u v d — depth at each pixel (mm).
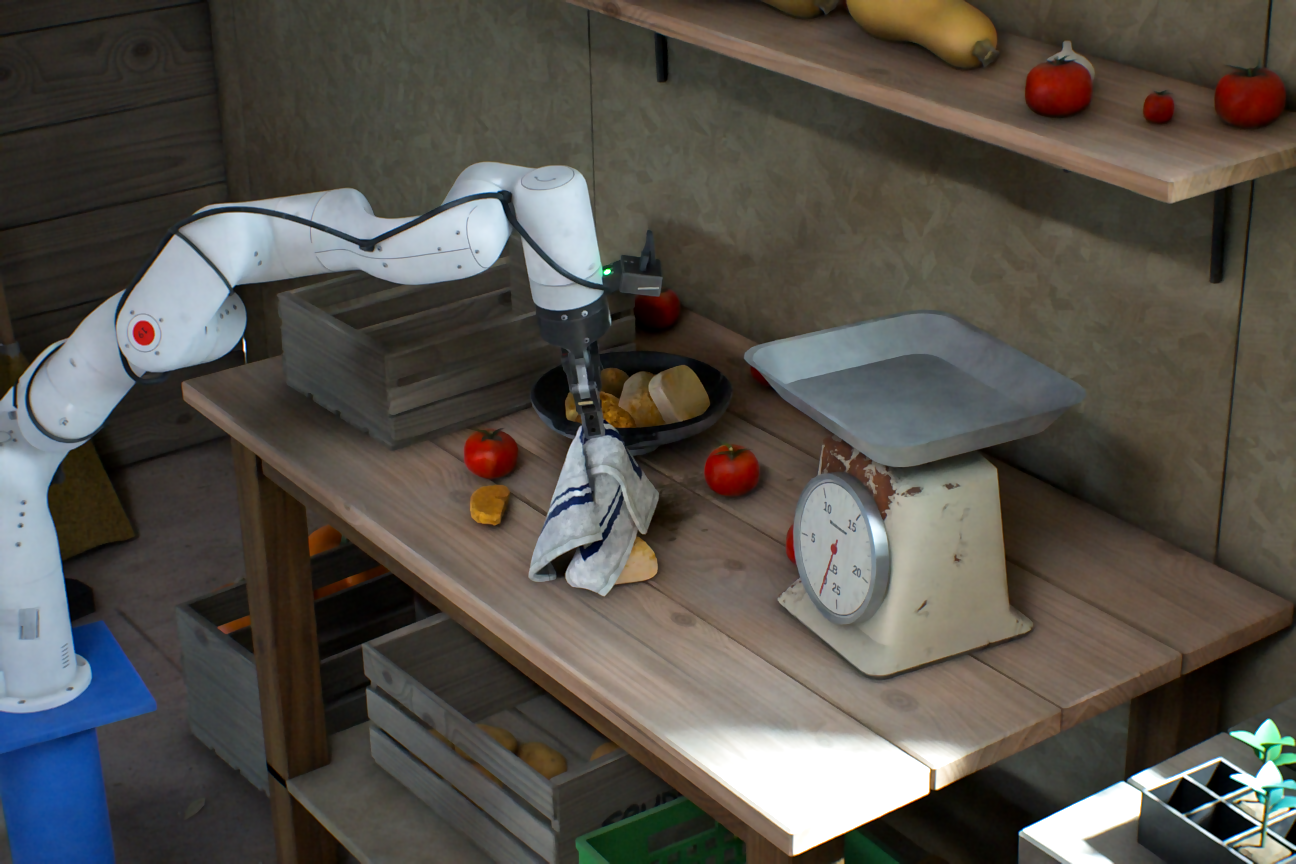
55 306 4295
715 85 2979
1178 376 2414
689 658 2261
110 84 4211
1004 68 2342
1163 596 2361
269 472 2905
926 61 2373
